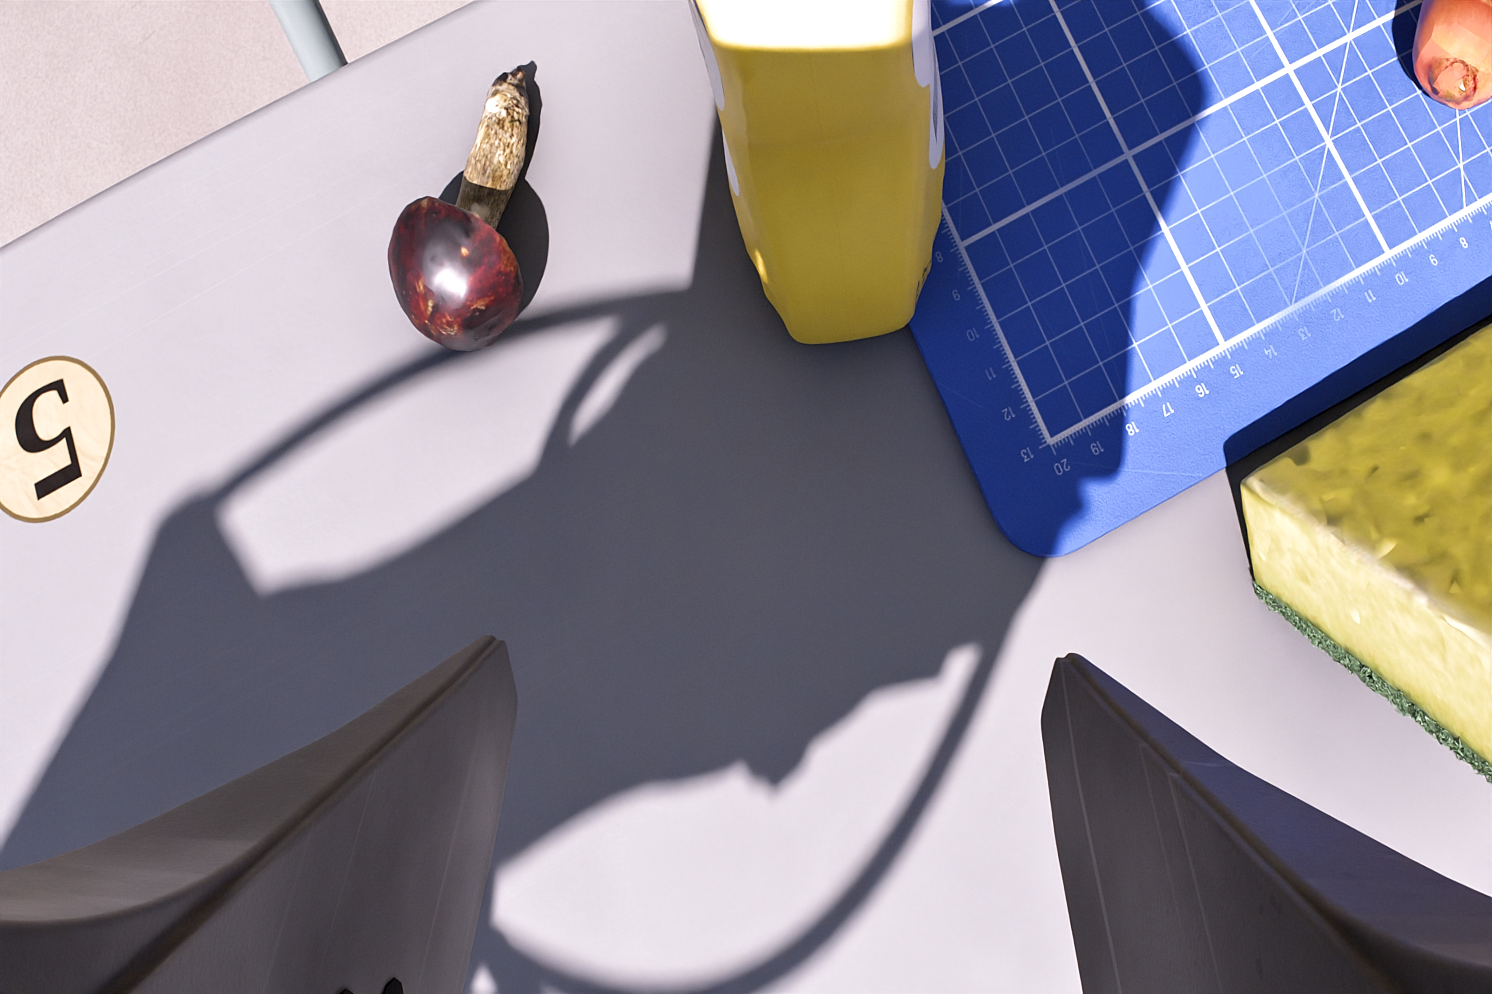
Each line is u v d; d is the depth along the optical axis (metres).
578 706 0.300
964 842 0.290
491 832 0.141
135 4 1.222
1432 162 0.322
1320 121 0.325
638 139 0.335
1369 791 0.289
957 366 0.313
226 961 0.078
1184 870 0.102
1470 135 0.323
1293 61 0.330
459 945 0.131
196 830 0.087
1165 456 0.306
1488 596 0.229
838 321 0.296
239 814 0.090
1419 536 0.249
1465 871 0.284
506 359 0.322
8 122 1.197
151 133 1.187
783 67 0.203
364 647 0.305
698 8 0.208
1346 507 0.265
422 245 0.297
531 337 0.323
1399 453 0.271
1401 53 0.329
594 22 0.344
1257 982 0.087
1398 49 0.330
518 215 0.331
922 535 0.307
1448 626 0.229
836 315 0.293
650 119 0.336
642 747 0.297
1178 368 0.311
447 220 0.297
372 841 0.103
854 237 0.269
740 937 0.287
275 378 0.323
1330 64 0.329
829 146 0.237
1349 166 0.322
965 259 0.320
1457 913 0.076
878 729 0.296
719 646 0.302
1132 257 0.318
